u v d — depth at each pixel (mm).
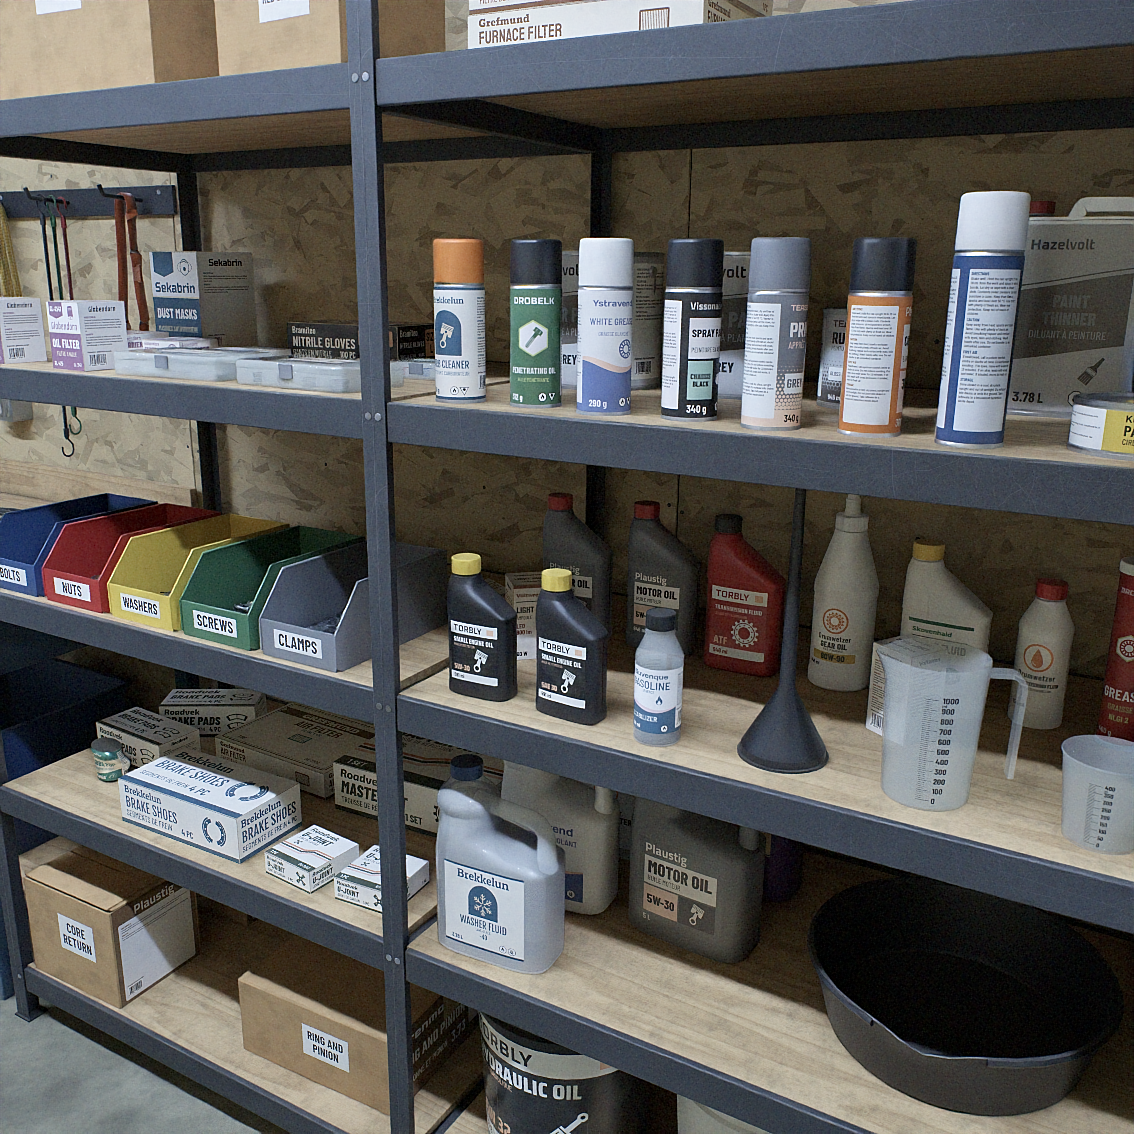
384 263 1343
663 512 1887
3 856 2082
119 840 1875
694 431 1152
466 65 1192
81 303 1684
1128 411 989
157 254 2072
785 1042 1391
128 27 1548
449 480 2110
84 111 1513
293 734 2155
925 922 1575
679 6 1151
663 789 1275
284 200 2162
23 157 1920
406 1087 1629
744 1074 1335
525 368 1311
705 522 1850
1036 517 1578
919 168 1552
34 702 2769
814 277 1663
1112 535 1532
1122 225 1207
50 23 1618
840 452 1077
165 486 2491
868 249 1079
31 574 1871
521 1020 1479
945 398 1066
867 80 1272
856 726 1384
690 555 1613
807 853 1842
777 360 1137
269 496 2372
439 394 1369
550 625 1368
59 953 2095
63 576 1825
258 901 1715
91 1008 2049
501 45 1166
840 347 1327
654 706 1301
